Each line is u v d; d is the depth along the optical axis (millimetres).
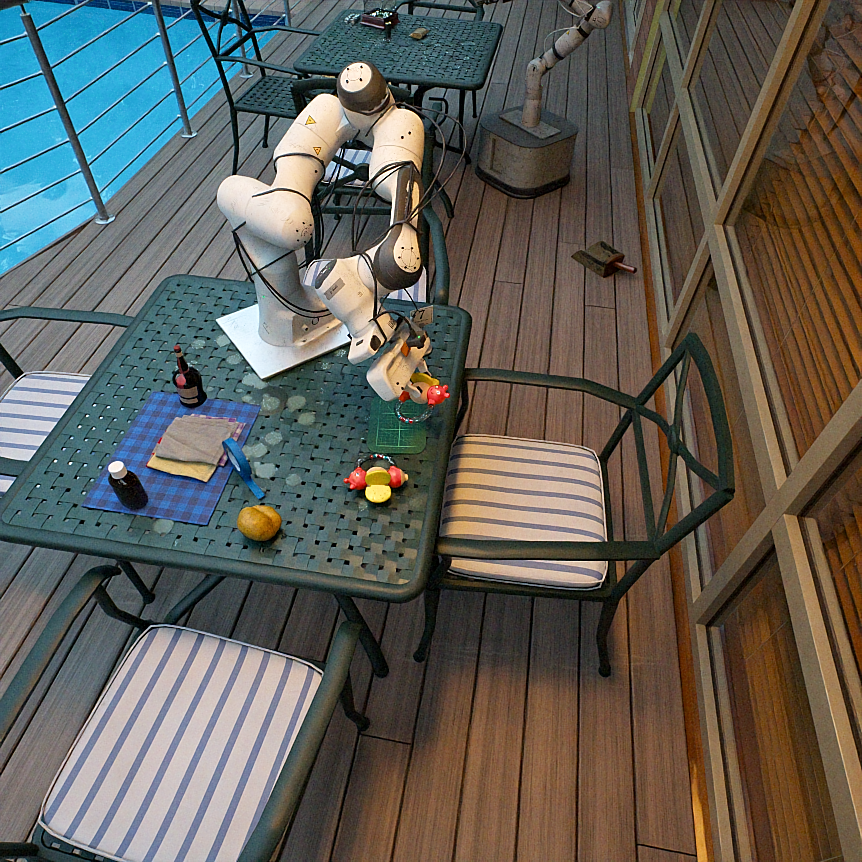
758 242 2211
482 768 1651
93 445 1401
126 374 1552
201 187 3591
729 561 1698
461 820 1572
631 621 1931
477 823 1568
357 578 1204
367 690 1776
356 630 1221
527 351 2740
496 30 3326
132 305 2873
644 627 1919
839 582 1434
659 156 3380
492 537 1564
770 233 2173
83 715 1709
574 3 2968
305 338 1625
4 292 2910
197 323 1686
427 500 1328
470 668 1823
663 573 2043
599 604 1966
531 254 3236
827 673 1201
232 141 3980
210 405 1486
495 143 3544
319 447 1416
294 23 5500
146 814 1154
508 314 2907
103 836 1135
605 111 4447
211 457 1355
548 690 1787
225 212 1422
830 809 1360
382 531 1275
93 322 1787
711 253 2248
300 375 1567
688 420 2426
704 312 2707
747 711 1764
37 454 1379
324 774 1631
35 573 1982
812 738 1455
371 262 1225
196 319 1698
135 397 1502
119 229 3284
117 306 2865
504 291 3022
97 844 1130
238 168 3756
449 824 1565
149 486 1327
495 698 1769
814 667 1228
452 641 1874
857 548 1394
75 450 1391
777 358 1938
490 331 2823
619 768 1660
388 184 1279
